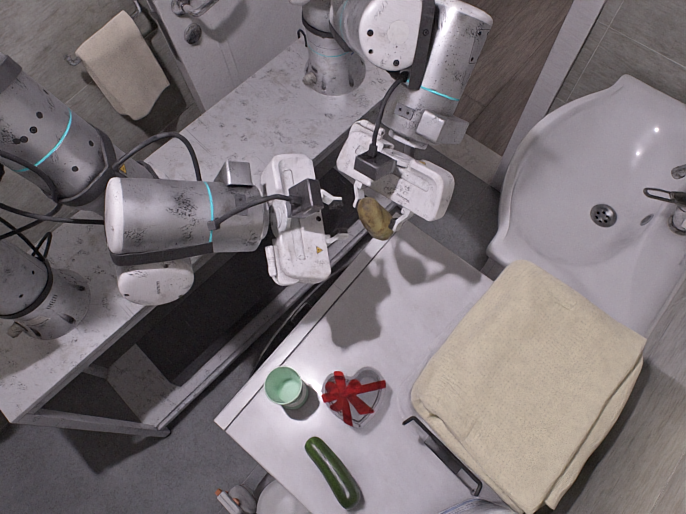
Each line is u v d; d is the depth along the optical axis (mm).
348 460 1015
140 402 1756
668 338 983
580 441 794
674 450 689
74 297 1092
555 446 792
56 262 1164
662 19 1213
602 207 1349
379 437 1030
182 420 1874
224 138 1275
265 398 1063
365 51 683
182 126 1661
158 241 648
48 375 1071
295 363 1087
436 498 987
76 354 1086
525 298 868
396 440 1027
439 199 768
